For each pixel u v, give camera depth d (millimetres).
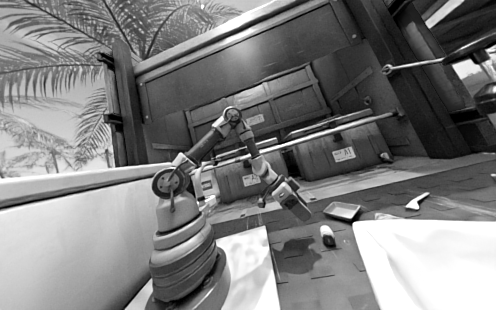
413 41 675
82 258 276
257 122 1511
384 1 741
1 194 216
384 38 685
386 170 665
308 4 895
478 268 122
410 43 689
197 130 1643
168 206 269
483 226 127
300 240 362
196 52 1018
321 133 796
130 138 911
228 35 979
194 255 247
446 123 596
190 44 1005
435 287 131
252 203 764
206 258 266
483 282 118
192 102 933
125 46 1069
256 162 384
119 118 965
